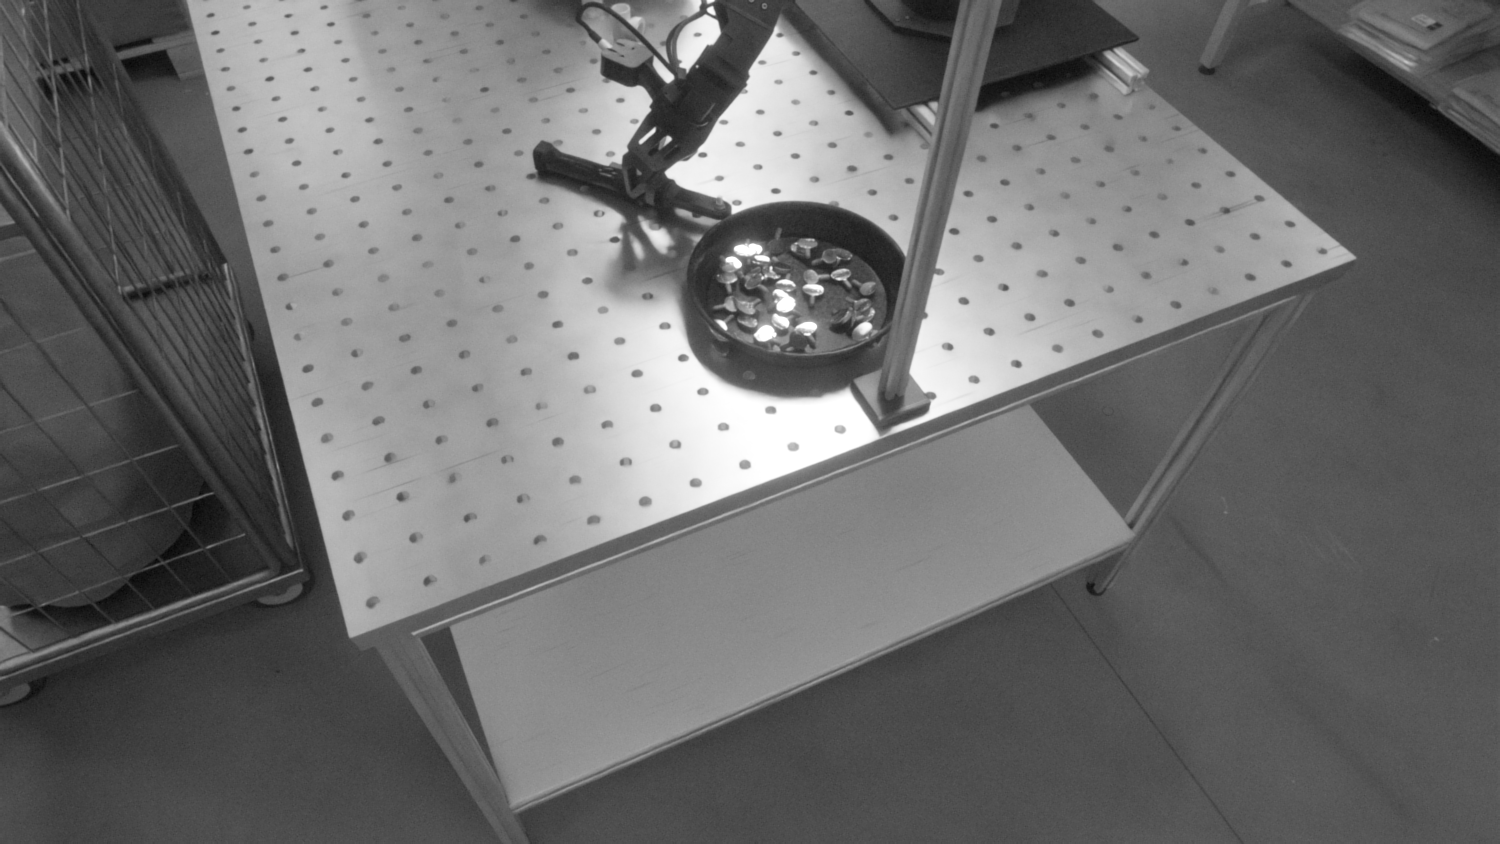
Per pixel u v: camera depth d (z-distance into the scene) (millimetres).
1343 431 2029
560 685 1488
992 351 1063
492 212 1204
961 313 1096
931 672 1733
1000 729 1671
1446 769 1623
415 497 961
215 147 2625
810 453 987
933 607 1556
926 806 1598
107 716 1703
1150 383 2109
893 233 1173
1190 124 1290
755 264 1128
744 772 1634
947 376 1043
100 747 1671
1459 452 1994
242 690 1728
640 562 1610
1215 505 1927
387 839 1577
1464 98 2257
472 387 1043
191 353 1467
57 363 1386
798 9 1466
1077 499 1671
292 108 1334
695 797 1611
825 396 1029
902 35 1354
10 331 1368
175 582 1646
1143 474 1972
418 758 1654
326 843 1575
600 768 1419
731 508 982
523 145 1280
